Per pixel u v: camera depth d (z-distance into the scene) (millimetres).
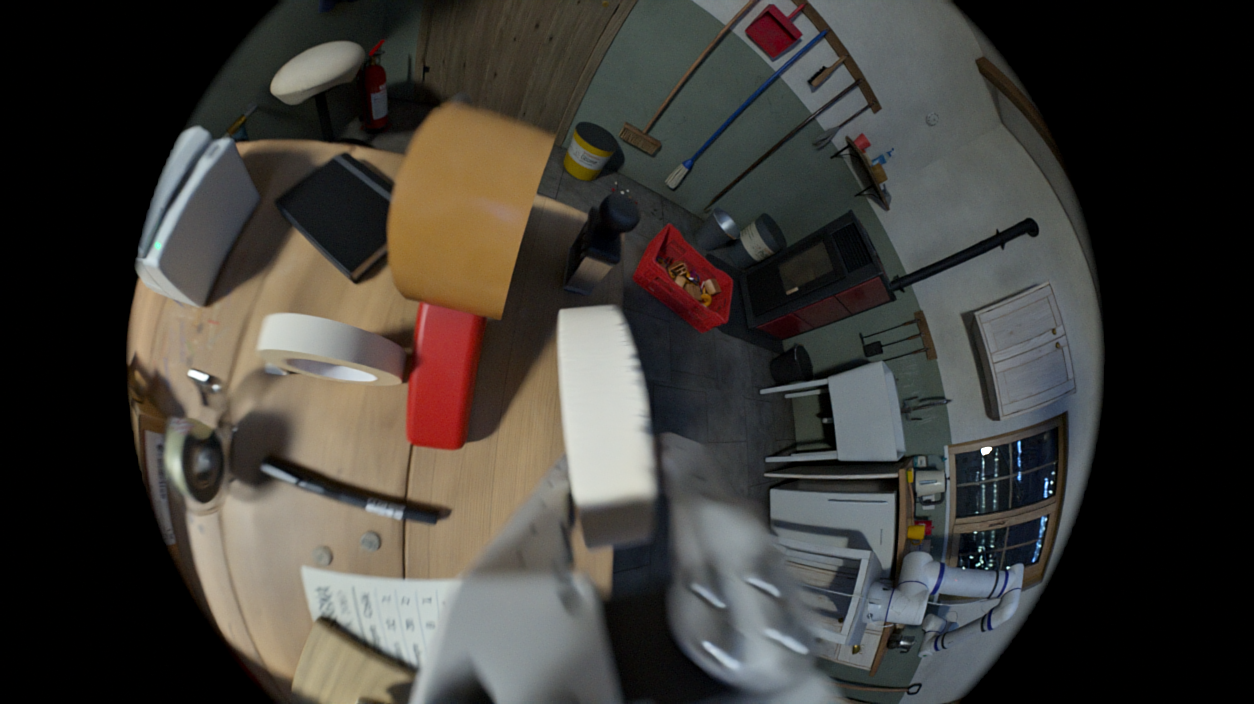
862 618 576
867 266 1163
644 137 1410
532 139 88
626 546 1026
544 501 71
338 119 722
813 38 662
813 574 1092
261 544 69
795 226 2040
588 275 228
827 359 1833
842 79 816
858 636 549
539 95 1190
